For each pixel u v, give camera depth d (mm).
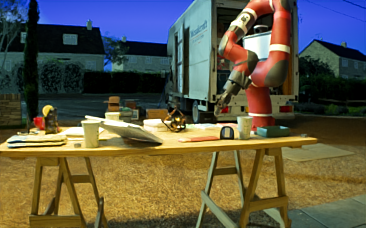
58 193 1580
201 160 3772
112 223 1905
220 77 5856
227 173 1864
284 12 1292
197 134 1459
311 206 2129
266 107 1495
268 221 1923
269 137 1347
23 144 1045
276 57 1293
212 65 5611
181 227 1873
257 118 1504
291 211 2067
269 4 1353
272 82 1316
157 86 19881
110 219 1964
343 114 9924
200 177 3022
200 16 6268
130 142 1226
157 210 2158
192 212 2132
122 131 1178
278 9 1302
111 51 39458
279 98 6009
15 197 2240
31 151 1006
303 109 11180
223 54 1282
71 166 3333
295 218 1938
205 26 5920
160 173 3152
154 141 1191
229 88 1245
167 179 2938
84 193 2464
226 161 3710
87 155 1056
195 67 6760
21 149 1015
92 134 1082
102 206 1574
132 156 3938
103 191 2545
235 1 5677
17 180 2694
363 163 3319
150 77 19599
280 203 1307
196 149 1154
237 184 2771
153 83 19672
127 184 2762
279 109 6097
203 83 6137
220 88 5879
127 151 1091
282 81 1310
